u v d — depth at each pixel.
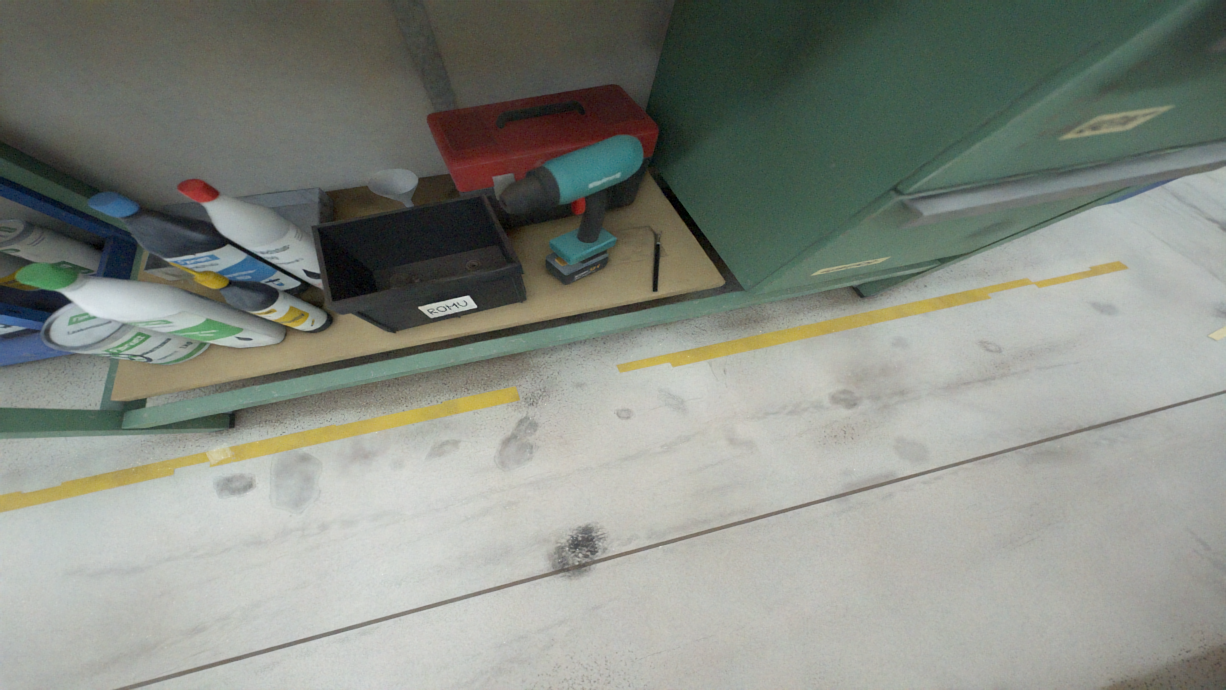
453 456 0.634
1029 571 0.557
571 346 0.736
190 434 0.651
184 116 0.519
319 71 0.500
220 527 0.582
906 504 0.600
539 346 0.559
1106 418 0.669
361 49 0.485
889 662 0.506
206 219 0.632
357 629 0.522
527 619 0.528
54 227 0.656
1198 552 0.569
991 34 0.220
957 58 0.238
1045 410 0.676
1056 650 0.513
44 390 0.689
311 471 0.622
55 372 0.706
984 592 0.544
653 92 0.592
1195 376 0.708
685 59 0.490
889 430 0.658
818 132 0.347
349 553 0.566
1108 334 0.752
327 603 0.536
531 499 0.603
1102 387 0.697
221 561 0.560
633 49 0.568
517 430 0.656
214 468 0.624
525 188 0.328
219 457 0.632
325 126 0.581
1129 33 0.178
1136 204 0.930
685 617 0.529
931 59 0.250
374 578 0.551
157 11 0.404
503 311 0.550
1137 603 0.538
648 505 0.599
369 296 0.402
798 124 0.364
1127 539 0.577
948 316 0.771
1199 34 0.183
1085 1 0.186
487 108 0.503
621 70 0.599
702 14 0.434
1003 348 0.736
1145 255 0.851
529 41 0.522
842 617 0.530
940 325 0.761
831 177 0.351
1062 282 0.813
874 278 0.617
